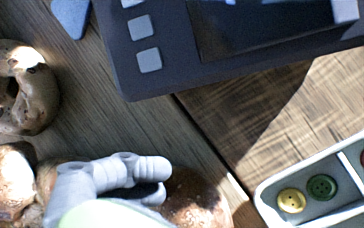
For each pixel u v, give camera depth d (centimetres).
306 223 22.4
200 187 20.3
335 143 20.9
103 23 17.4
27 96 23.6
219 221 19.6
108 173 13.2
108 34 17.4
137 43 17.0
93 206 7.7
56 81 24.8
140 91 17.5
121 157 14.5
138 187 15.5
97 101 25.1
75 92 25.4
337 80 20.8
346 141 19.7
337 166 21.4
